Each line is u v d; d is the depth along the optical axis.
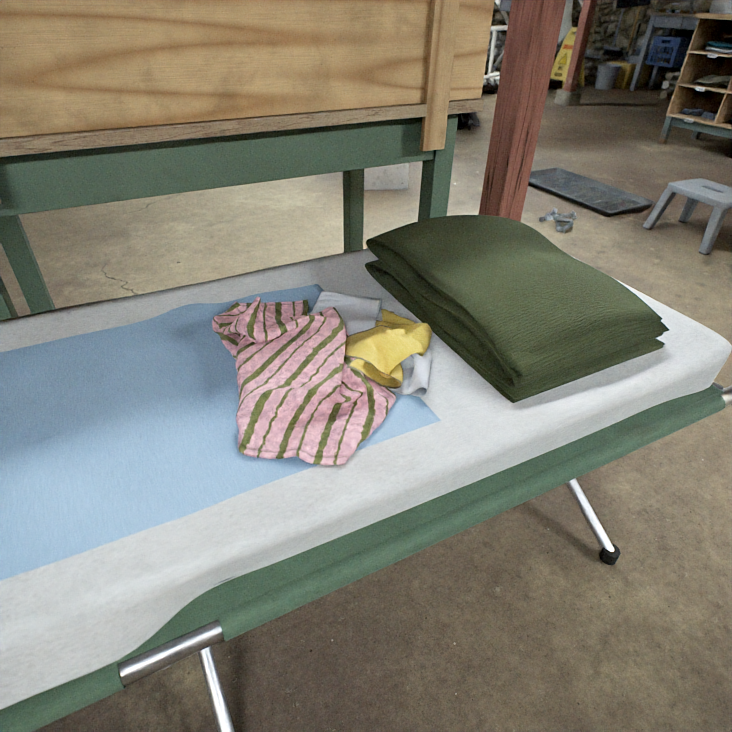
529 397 0.729
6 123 0.815
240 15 0.879
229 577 0.568
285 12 0.908
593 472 1.250
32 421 0.680
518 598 0.988
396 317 0.886
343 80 1.016
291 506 0.564
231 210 2.673
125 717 0.819
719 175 3.294
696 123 3.706
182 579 0.497
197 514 0.563
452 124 1.210
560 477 0.707
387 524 0.635
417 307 0.904
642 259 2.247
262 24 0.901
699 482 1.228
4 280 2.014
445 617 0.956
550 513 1.150
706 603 0.985
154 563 0.505
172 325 0.874
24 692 0.471
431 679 0.870
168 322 0.882
